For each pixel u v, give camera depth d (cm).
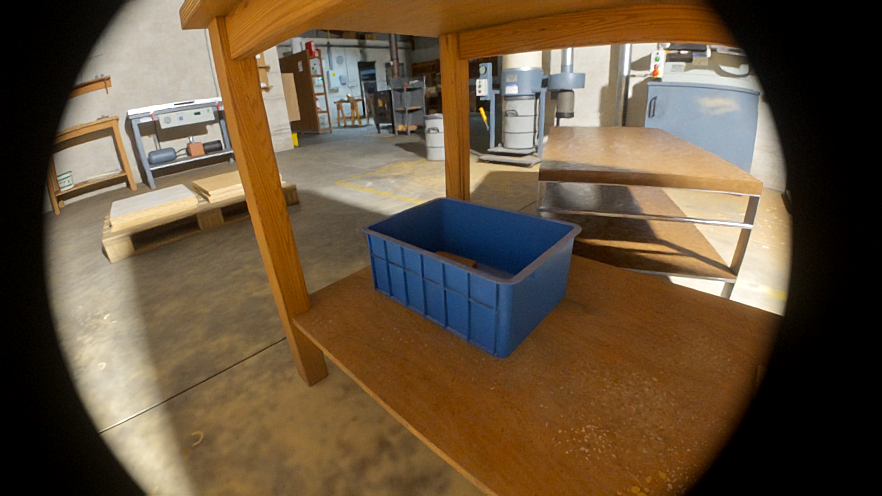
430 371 55.9
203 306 118.0
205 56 412.7
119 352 93.9
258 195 61.1
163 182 374.2
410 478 58.6
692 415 41.6
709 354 51.6
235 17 45.7
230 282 134.0
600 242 108.2
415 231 86.6
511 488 36.8
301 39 717.9
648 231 113.1
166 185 353.3
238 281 134.4
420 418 47.4
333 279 130.8
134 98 366.1
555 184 175.7
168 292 128.9
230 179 230.6
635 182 83.9
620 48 236.1
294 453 64.2
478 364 56.5
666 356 53.0
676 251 97.9
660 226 116.2
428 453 63.2
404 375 55.4
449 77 93.2
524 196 212.1
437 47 1169.2
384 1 53.4
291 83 511.1
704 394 44.4
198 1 40.8
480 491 55.2
